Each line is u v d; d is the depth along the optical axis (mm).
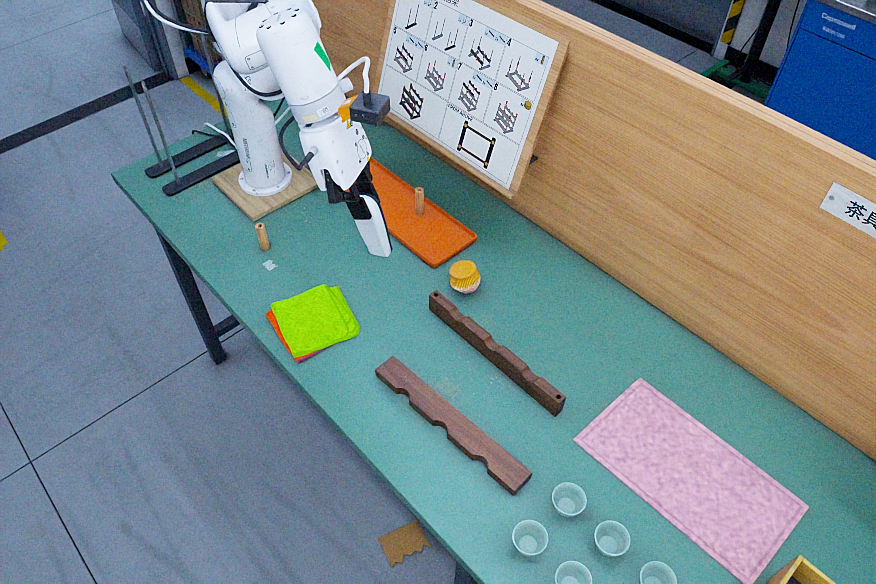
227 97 1316
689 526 1010
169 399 2089
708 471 1070
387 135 1678
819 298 1008
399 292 1332
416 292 1332
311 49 817
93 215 2660
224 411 2061
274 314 1272
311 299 1298
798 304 1044
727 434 1119
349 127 919
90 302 2354
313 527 1819
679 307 1255
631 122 1113
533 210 1442
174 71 3294
